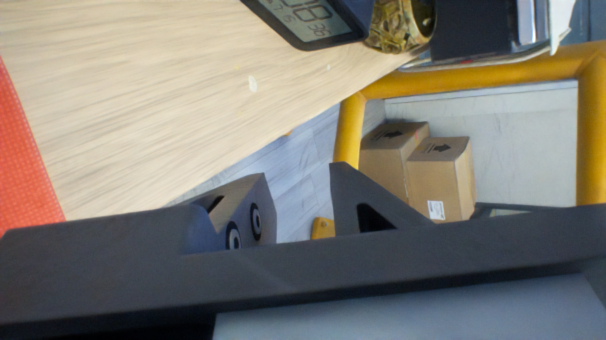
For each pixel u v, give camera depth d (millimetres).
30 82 182
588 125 850
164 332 53
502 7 461
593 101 853
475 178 2163
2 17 173
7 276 51
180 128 248
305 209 1681
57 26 191
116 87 215
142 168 228
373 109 2160
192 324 53
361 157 1921
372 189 89
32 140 182
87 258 51
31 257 53
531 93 1819
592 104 853
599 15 1634
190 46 253
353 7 274
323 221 1713
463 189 1791
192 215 54
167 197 241
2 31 173
